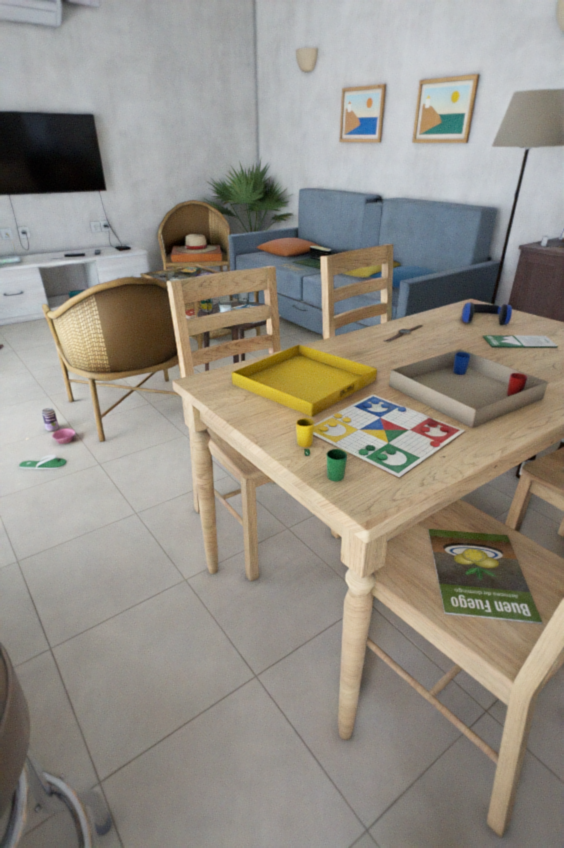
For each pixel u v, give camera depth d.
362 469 1.061
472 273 3.324
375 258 2.163
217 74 4.711
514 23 3.011
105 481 2.287
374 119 3.958
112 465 2.398
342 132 4.251
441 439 1.156
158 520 2.054
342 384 1.419
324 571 1.813
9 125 3.899
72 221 4.478
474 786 1.228
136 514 2.087
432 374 1.476
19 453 2.490
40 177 4.142
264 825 1.159
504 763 1.055
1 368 3.392
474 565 1.218
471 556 1.244
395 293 3.389
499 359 1.581
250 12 4.675
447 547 1.270
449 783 1.232
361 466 1.070
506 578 1.183
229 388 1.403
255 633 1.589
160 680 1.456
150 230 4.907
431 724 1.350
